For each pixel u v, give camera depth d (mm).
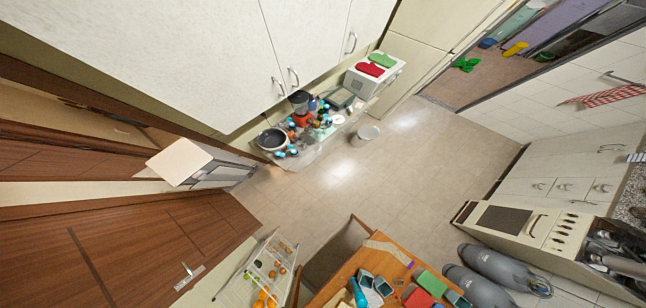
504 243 1228
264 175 1913
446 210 1720
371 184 1845
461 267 1418
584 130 1521
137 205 923
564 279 1121
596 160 1248
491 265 1249
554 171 1405
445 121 2159
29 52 303
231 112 489
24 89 1364
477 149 1990
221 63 345
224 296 894
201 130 767
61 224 600
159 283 643
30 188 764
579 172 1261
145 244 736
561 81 1341
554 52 2598
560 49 2536
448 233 1633
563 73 1296
